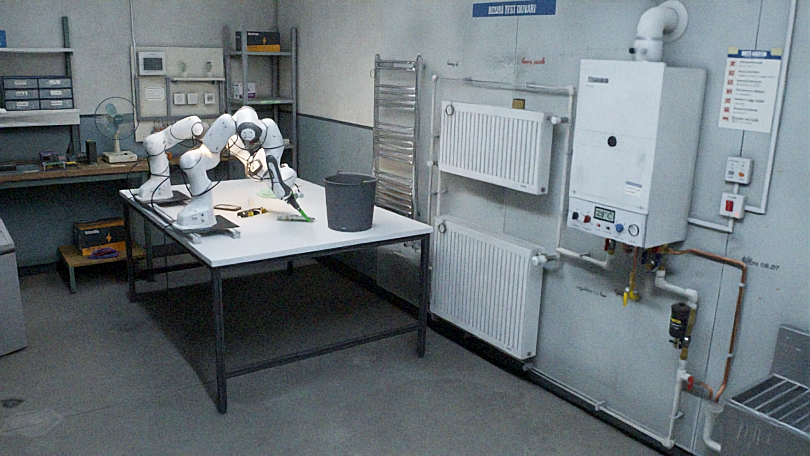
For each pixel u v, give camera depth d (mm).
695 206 2728
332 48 5048
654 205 2596
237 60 5668
